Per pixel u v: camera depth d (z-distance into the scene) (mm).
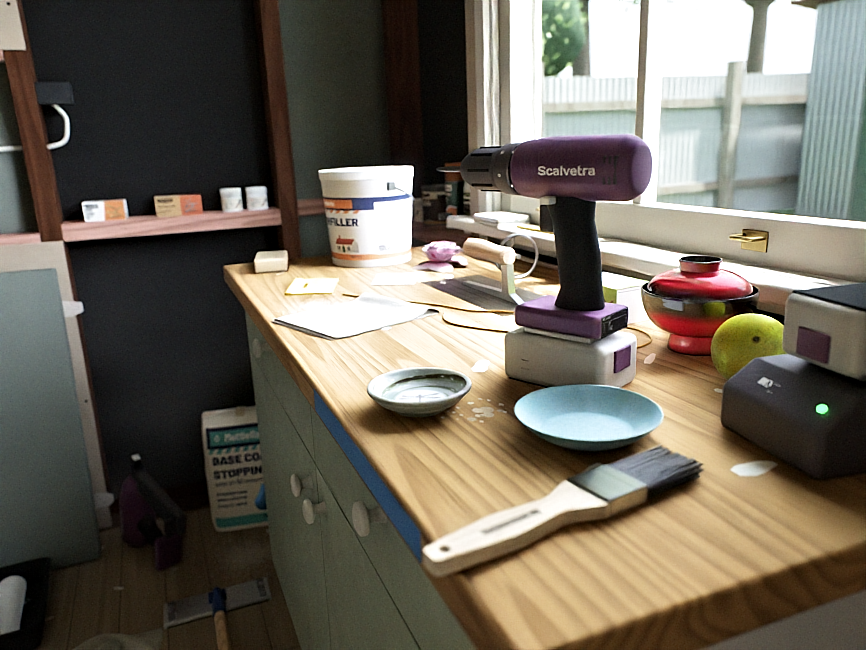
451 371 672
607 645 353
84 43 1798
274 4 1863
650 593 377
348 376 740
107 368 1987
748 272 843
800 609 406
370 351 825
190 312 2040
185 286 2018
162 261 1980
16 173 1762
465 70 1735
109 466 2049
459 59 1758
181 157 1940
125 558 1855
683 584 383
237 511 1946
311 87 1954
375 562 711
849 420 478
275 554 1560
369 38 1990
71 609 1663
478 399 660
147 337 2010
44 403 1751
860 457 488
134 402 2036
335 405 660
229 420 1901
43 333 1736
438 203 1855
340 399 675
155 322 2009
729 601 381
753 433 539
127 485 1817
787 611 402
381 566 691
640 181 605
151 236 1955
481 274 1257
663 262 939
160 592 1707
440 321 947
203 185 1977
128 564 1827
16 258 1757
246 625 1576
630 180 594
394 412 637
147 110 1884
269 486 1500
